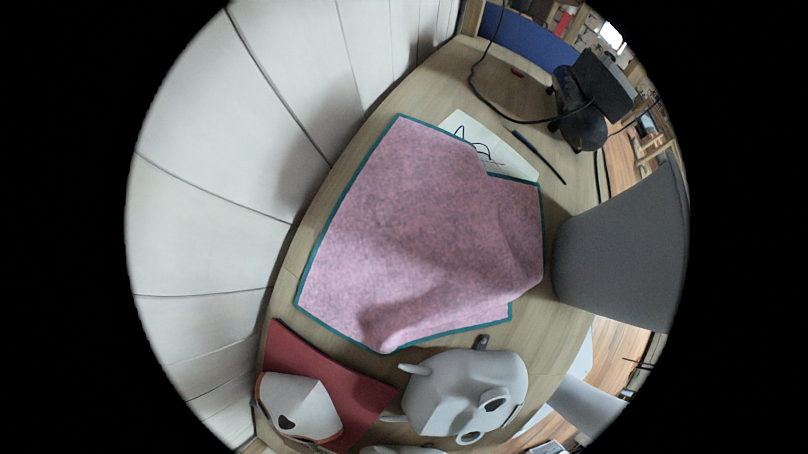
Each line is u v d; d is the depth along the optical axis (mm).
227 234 120
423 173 230
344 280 205
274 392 117
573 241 166
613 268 87
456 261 210
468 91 267
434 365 172
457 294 194
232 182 108
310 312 196
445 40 344
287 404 102
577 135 195
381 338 178
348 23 104
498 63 300
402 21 164
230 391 94
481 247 210
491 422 102
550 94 281
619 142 519
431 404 127
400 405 172
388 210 221
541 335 191
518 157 241
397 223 218
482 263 205
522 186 229
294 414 93
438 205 222
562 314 195
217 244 108
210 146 68
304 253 213
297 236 217
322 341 191
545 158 244
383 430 157
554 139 254
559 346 183
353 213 220
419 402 144
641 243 51
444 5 189
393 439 151
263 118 109
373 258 210
